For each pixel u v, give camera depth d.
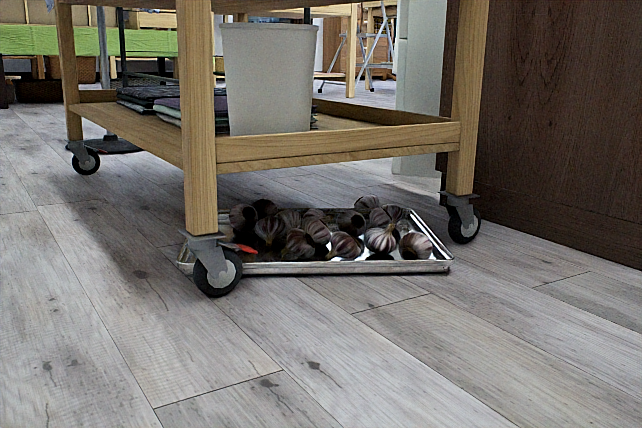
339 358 0.701
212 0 1.310
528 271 0.991
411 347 0.730
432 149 1.017
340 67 6.725
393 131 0.962
